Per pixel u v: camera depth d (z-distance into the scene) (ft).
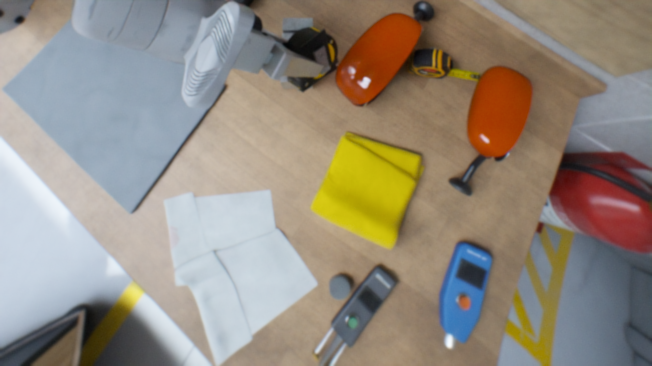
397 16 1.697
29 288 3.619
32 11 1.973
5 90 1.714
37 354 2.803
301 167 1.631
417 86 1.817
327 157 1.655
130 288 3.611
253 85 1.807
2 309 3.558
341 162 1.586
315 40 1.246
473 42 1.932
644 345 3.405
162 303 1.345
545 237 3.904
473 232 1.491
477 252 1.393
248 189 1.578
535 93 1.798
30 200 3.992
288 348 1.287
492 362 1.284
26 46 1.867
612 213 1.834
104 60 1.809
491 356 1.290
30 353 2.822
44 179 1.551
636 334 3.479
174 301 1.349
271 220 1.514
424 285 1.393
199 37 0.836
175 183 1.574
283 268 1.415
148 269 1.399
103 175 1.543
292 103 1.770
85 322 3.305
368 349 1.289
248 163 1.633
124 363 3.353
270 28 1.950
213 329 1.292
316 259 1.443
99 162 1.569
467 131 1.542
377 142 1.637
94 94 1.722
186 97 0.792
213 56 0.773
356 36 1.938
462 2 1.827
